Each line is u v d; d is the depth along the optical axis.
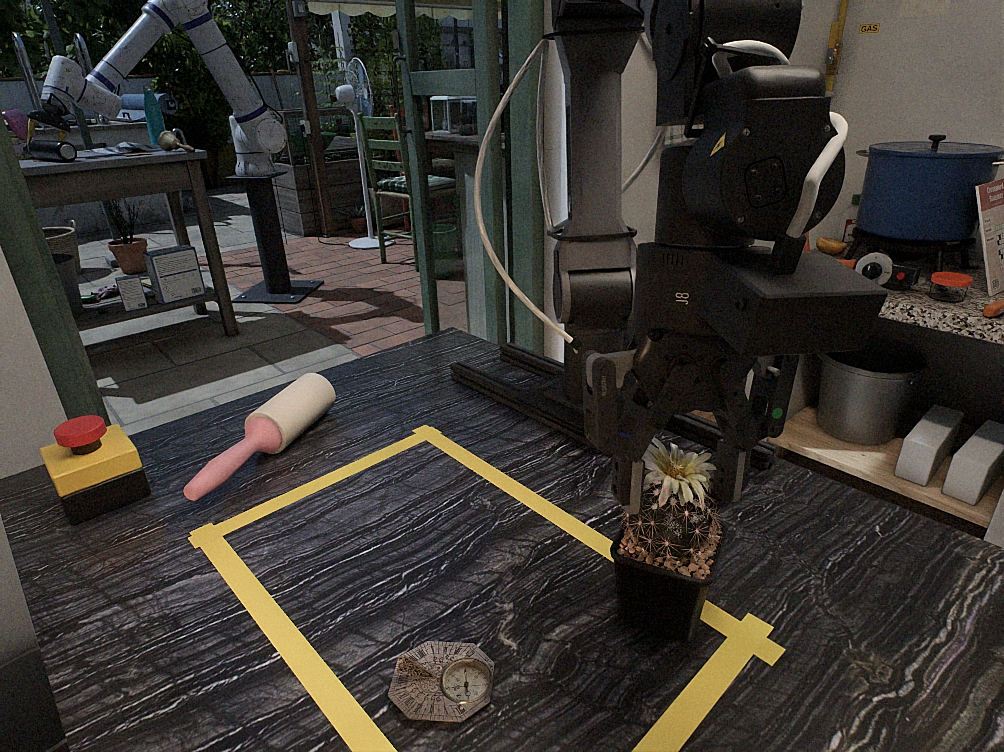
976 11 1.471
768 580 0.482
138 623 0.461
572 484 0.602
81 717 0.393
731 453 0.404
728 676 0.407
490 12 1.418
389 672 0.417
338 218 4.899
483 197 1.630
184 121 6.662
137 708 0.398
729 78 0.282
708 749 0.364
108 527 0.563
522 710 0.389
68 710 0.398
